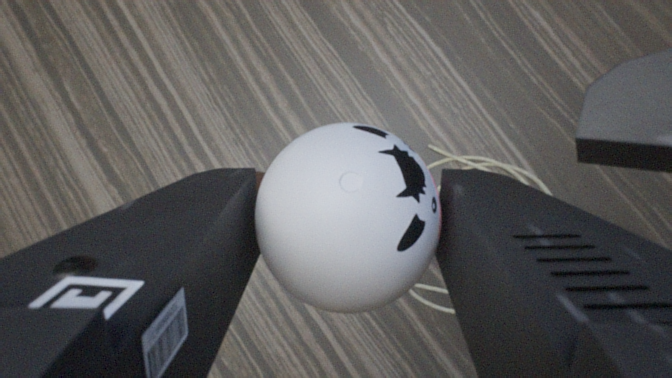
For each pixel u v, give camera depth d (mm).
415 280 101
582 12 391
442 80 410
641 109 77
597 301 56
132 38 474
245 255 105
